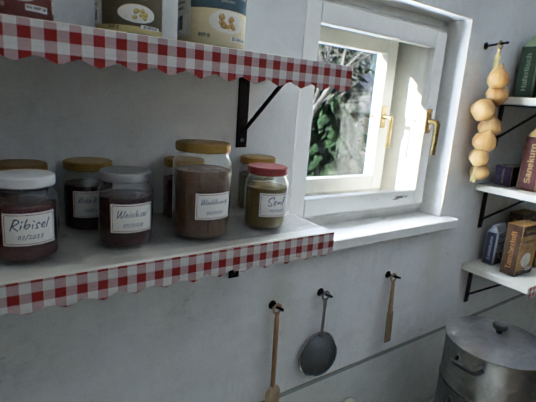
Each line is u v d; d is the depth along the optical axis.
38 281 0.488
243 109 0.839
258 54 0.586
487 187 1.381
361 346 1.248
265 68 0.598
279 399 1.092
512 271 1.379
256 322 0.991
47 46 0.442
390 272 1.242
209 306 0.904
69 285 0.509
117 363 0.810
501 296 1.717
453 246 1.420
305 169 1.033
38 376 0.730
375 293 1.230
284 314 1.037
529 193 1.293
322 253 0.747
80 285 0.516
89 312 0.757
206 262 0.613
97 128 0.696
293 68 0.625
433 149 1.249
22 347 0.705
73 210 0.633
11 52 0.425
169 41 0.513
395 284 1.277
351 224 1.169
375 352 1.295
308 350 1.076
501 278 1.365
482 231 1.510
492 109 1.233
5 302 0.473
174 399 0.905
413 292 1.342
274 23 0.842
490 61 1.304
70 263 0.534
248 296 0.959
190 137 0.793
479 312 1.631
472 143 1.293
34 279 0.486
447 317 1.502
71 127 0.673
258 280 0.966
